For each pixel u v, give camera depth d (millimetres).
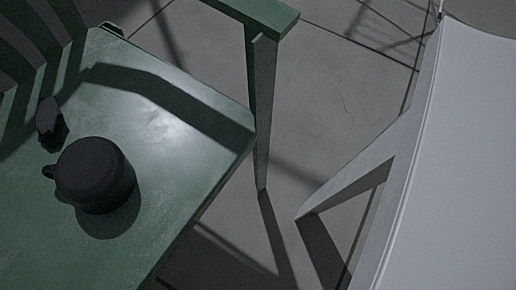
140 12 1263
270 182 920
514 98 222
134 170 433
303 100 1092
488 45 255
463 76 229
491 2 1581
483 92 222
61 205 399
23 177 412
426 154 187
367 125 1059
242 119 496
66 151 368
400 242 158
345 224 874
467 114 208
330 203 751
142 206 411
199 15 1277
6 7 445
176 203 417
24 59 485
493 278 151
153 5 1292
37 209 391
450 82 223
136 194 418
